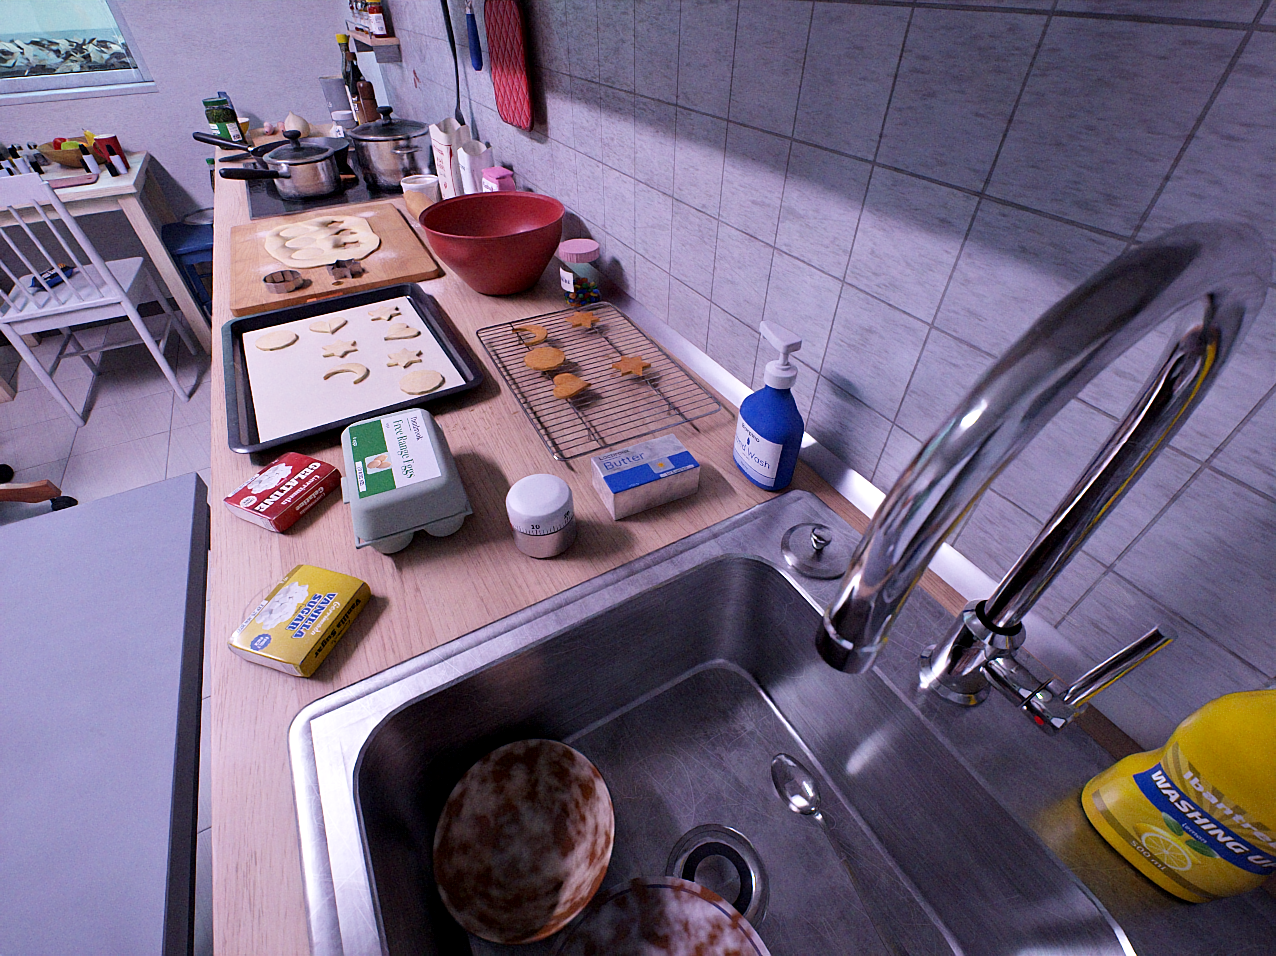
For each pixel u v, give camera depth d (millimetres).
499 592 501
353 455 532
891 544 178
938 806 425
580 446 654
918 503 169
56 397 2085
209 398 2323
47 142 2281
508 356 773
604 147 813
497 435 669
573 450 648
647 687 599
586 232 964
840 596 207
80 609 660
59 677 595
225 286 987
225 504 559
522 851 483
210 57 2442
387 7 1642
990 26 345
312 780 380
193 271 2731
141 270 2231
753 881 481
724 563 536
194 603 687
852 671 221
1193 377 235
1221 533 329
